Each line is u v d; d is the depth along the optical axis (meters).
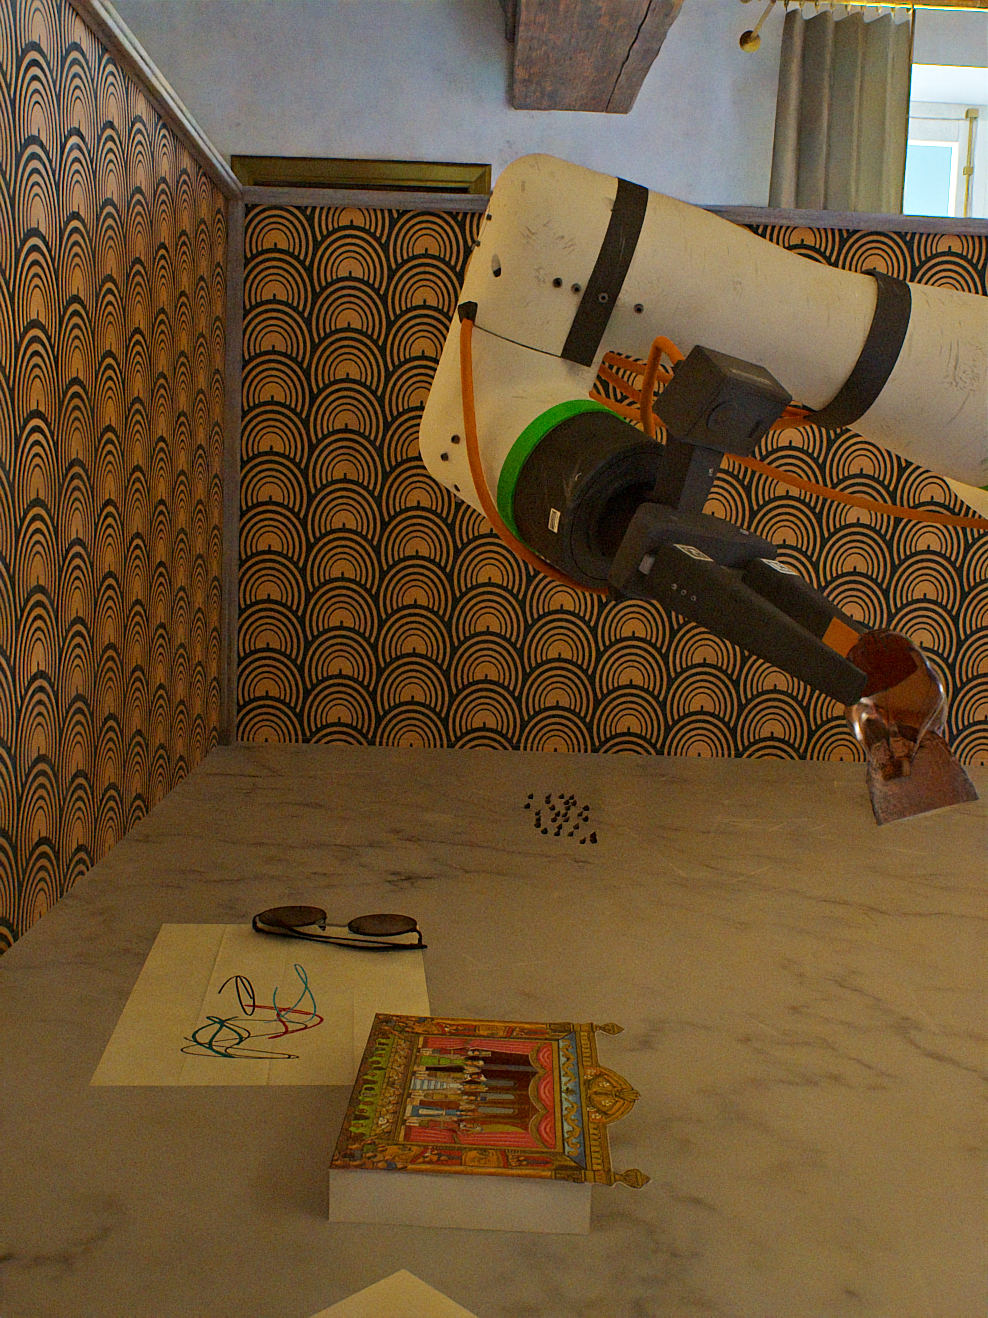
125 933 1.031
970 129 3.298
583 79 2.765
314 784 1.591
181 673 1.563
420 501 1.813
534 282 0.803
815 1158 0.709
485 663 1.841
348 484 1.808
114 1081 0.770
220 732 1.814
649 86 3.040
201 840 1.316
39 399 1.012
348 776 1.644
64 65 1.036
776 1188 0.676
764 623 0.667
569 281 0.802
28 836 1.023
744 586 0.688
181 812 1.427
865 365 0.823
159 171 1.361
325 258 1.771
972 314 0.828
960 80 3.129
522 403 0.819
